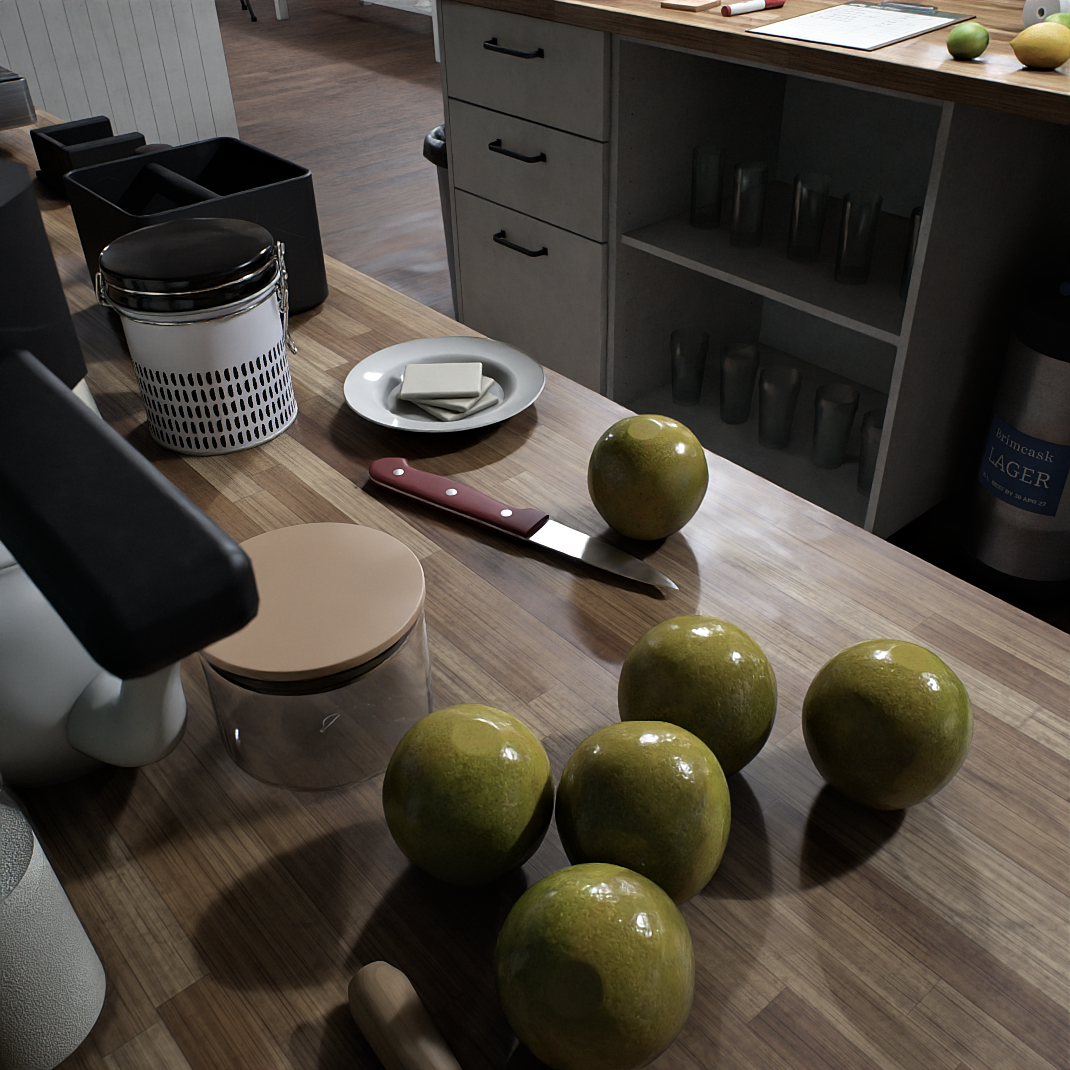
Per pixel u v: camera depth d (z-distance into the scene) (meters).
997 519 1.935
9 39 3.738
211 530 0.063
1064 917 0.418
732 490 0.665
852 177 2.286
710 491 0.664
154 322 0.658
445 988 0.401
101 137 1.215
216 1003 0.399
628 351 2.367
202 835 0.461
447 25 2.294
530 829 0.407
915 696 0.423
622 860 0.389
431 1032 0.367
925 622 0.560
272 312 0.700
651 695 0.444
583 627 0.564
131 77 4.052
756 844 0.450
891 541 2.154
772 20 1.798
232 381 0.690
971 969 0.402
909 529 2.186
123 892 0.439
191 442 0.710
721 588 0.588
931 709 0.422
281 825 0.465
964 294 1.809
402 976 0.385
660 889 0.368
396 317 0.883
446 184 2.767
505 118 2.270
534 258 2.384
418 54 5.793
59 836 0.463
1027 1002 0.391
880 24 1.732
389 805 0.411
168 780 0.487
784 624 0.562
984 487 1.948
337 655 0.435
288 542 0.499
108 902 0.435
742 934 0.416
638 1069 0.350
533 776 0.409
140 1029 0.391
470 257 2.570
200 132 4.311
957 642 0.547
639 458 0.580
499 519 0.629
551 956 0.339
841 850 0.446
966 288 1.804
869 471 2.185
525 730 0.423
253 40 6.198
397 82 5.306
